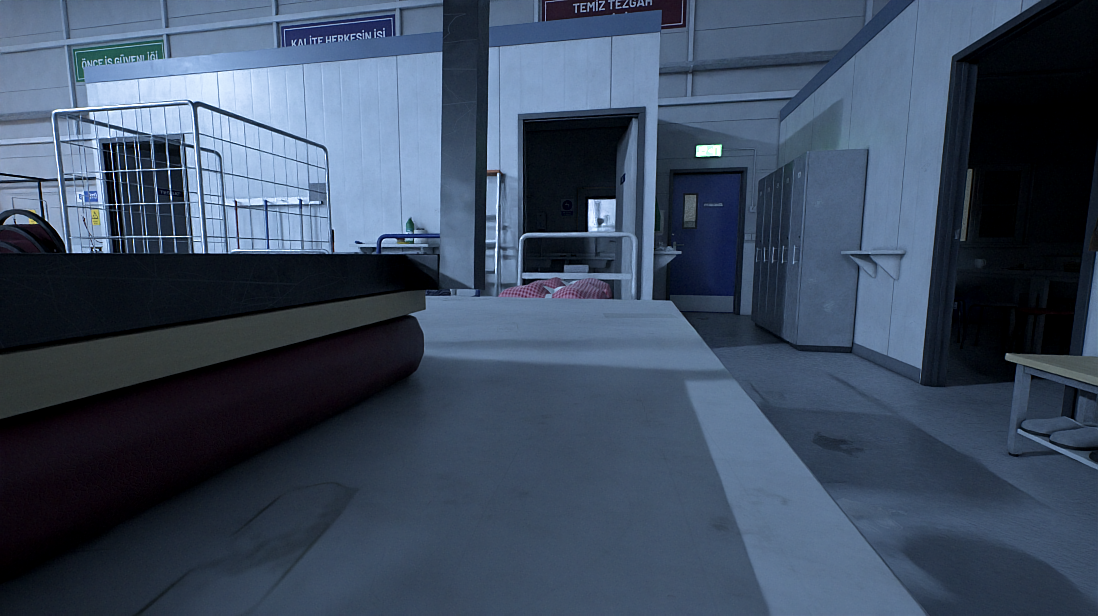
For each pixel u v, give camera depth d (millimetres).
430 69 4356
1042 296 3955
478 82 280
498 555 121
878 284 3840
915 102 3391
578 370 317
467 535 130
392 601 105
